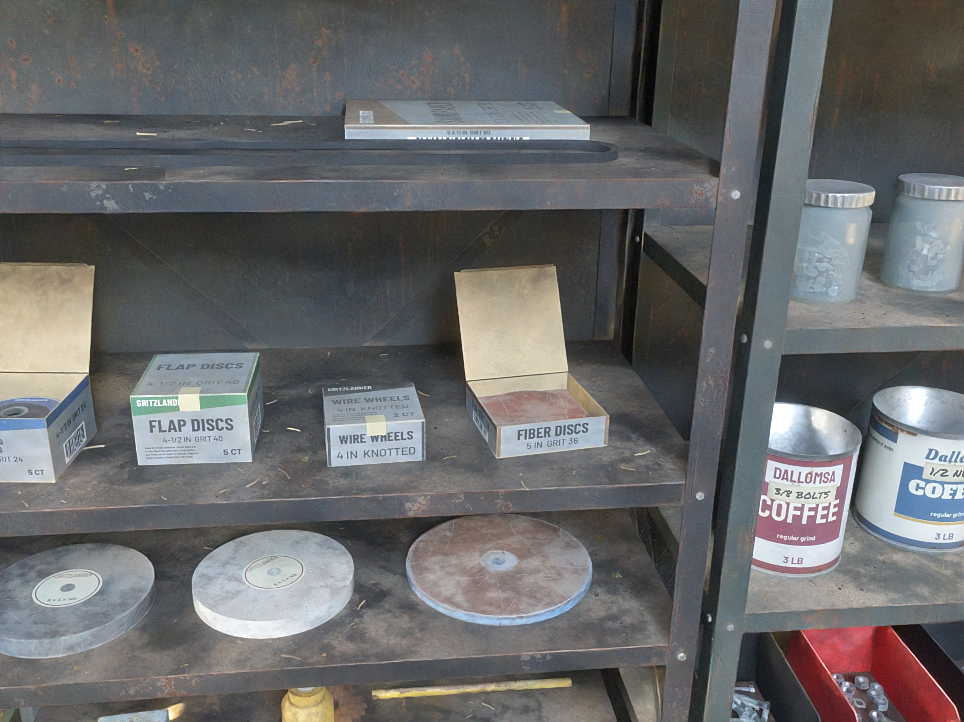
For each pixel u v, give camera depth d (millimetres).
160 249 1371
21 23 1245
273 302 1418
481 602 1206
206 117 1285
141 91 1291
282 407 1242
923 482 1246
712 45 1353
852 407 1595
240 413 1079
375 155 980
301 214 1375
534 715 1547
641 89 1364
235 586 1208
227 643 1144
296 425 1193
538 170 971
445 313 1454
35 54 1260
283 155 968
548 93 1352
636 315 1452
